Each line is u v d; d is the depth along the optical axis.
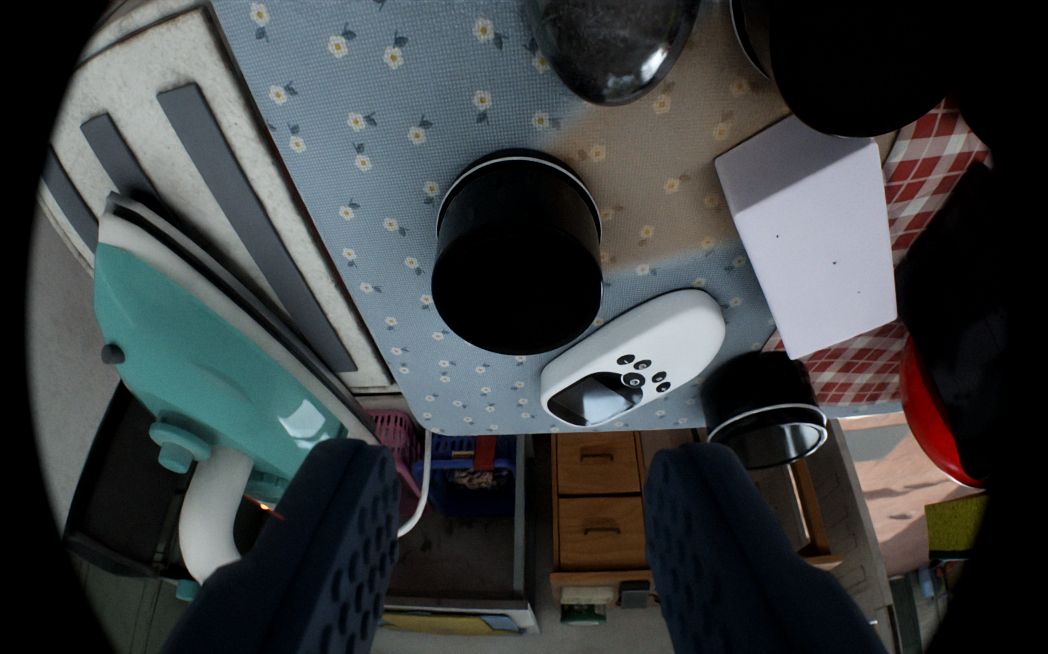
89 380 0.316
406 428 1.720
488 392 0.330
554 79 0.166
